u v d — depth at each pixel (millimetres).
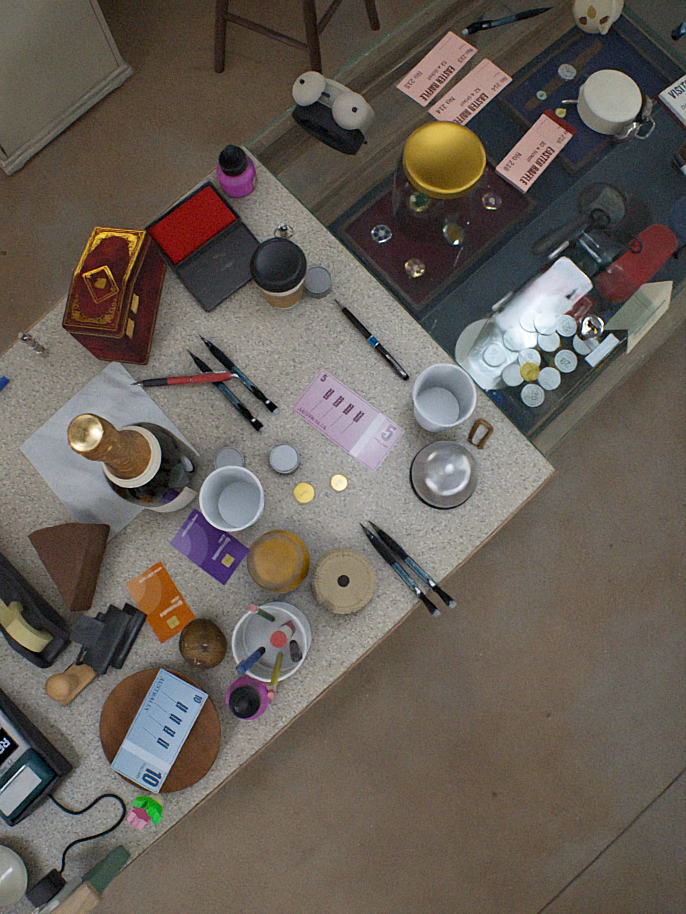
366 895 1721
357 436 936
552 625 1807
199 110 1994
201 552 918
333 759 1766
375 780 1759
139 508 926
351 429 936
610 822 1741
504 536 1837
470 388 869
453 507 919
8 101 1728
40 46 1664
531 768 1761
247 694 835
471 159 837
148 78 2009
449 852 1734
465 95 1001
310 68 1829
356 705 1784
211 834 1741
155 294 937
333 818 1747
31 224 1951
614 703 1781
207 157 1974
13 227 1950
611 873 1724
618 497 1849
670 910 1709
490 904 1716
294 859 1733
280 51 2018
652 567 1825
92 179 1967
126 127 1988
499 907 1715
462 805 1750
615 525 1839
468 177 834
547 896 1717
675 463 1860
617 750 1765
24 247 1942
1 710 870
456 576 1824
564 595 1817
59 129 1928
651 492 1850
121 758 861
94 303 825
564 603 1814
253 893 1722
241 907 1717
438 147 839
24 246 1942
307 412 941
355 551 858
